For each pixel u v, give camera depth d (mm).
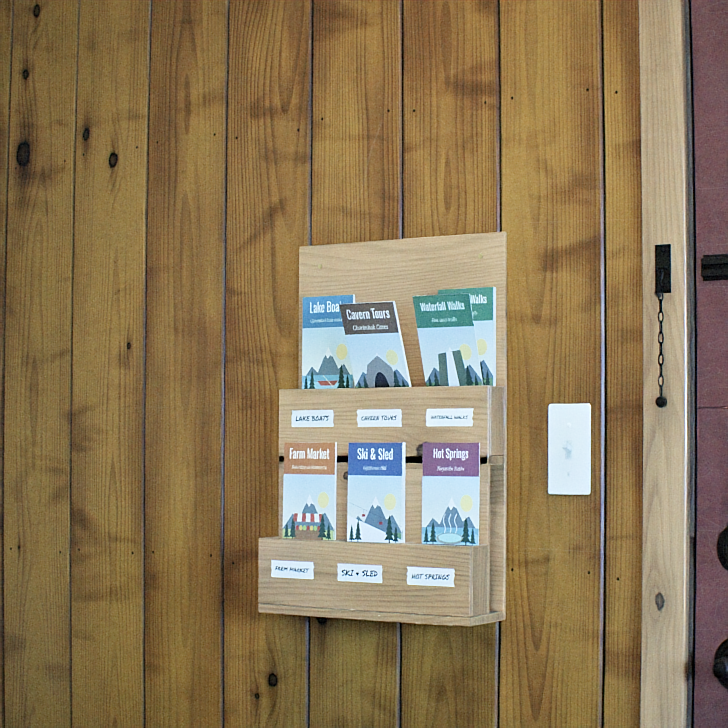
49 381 3031
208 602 2814
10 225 3101
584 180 2460
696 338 2365
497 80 2548
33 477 3046
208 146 2847
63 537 3000
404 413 2541
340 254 2681
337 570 2531
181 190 2876
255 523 2766
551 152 2491
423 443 2520
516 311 2515
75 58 3027
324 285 2696
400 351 2534
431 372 2520
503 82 2539
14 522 3070
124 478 2924
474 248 2548
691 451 2353
